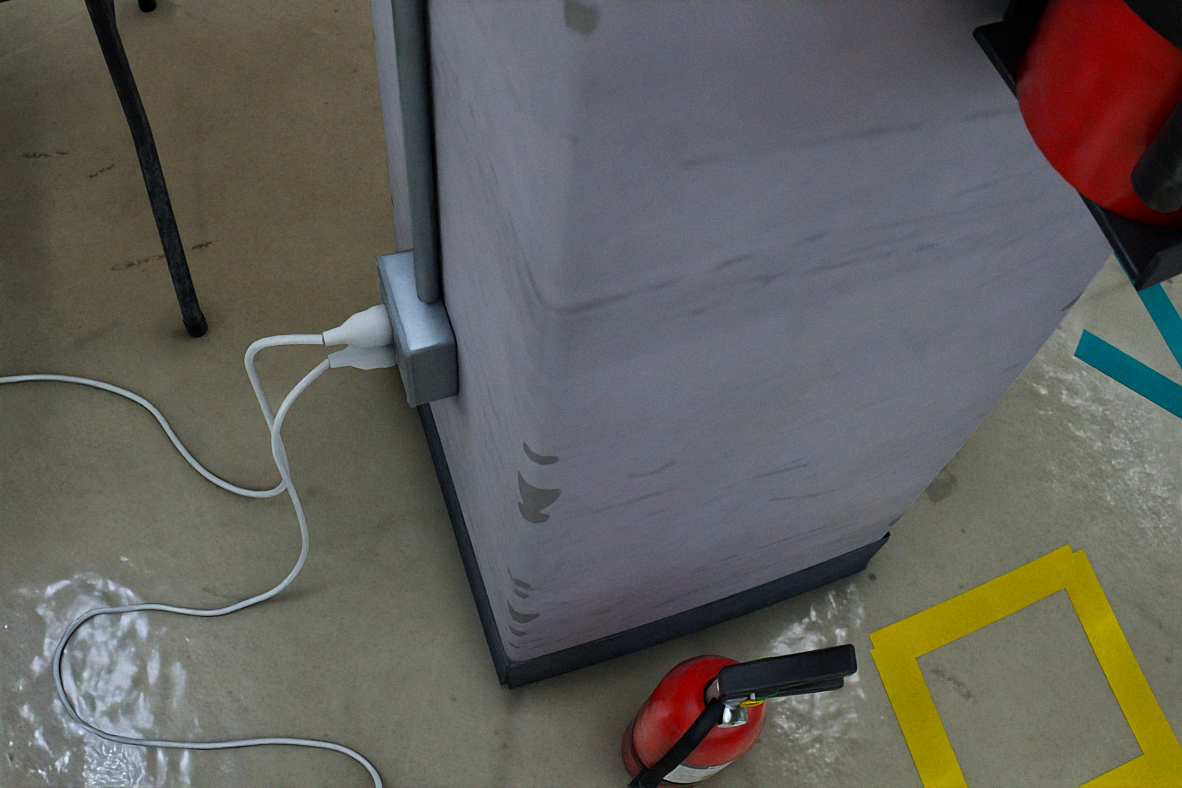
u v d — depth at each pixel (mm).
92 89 1755
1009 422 1352
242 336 1481
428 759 1145
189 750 1153
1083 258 698
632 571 945
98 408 1420
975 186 562
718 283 559
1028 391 1377
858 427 815
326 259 1550
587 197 467
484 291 705
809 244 555
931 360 750
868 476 938
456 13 583
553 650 1116
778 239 541
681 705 908
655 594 1040
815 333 646
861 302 631
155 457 1378
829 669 812
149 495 1347
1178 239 369
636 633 1150
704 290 561
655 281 539
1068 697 1124
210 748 1151
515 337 632
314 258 1552
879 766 1103
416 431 1393
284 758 1148
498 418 773
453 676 1204
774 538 1005
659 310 564
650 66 411
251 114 1710
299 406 1418
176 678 1205
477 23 536
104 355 1468
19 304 1518
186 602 1263
